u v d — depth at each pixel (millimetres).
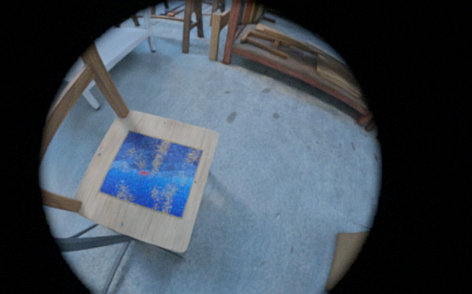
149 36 1220
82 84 341
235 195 936
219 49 1456
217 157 1018
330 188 1001
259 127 1132
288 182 993
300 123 1183
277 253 832
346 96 1116
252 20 1404
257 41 1176
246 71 1356
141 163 503
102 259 748
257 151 1058
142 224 437
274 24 1845
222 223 872
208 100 1188
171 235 434
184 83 1238
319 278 787
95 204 444
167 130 556
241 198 932
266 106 1215
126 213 444
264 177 993
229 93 1233
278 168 1024
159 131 552
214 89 1236
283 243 854
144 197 465
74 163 925
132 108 1111
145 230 432
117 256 702
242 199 930
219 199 920
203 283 754
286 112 1211
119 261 697
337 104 1325
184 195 477
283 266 808
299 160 1059
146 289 719
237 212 901
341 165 1077
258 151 1058
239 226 873
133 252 779
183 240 431
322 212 936
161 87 1206
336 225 910
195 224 859
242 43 1192
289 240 862
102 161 496
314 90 1356
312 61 1220
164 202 464
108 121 1057
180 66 1315
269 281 775
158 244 422
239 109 1179
